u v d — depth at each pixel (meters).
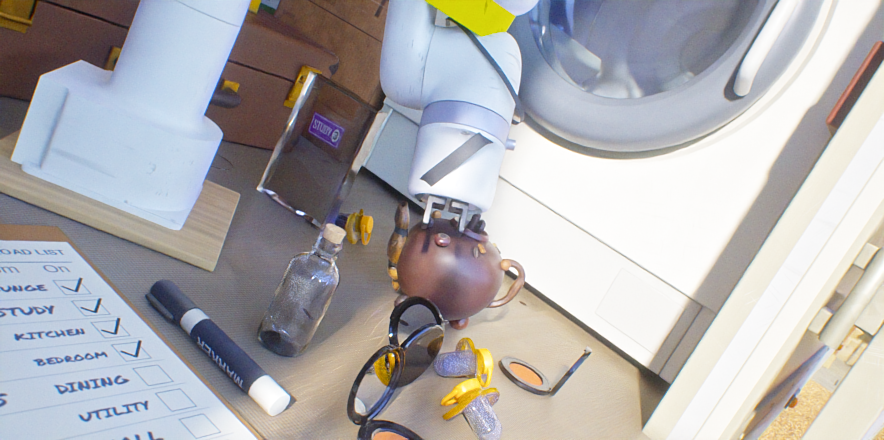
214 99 0.849
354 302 0.687
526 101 0.962
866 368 0.657
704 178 0.876
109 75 0.662
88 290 0.474
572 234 0.968
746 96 0.826
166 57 0.590
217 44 0.606
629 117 0.883
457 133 0.597
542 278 0.988
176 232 0.613
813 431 0.677
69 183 0.586
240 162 0.914
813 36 0.827
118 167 0.591
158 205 0.621
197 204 0.692
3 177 0.552
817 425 0.675
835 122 0.707
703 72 0.859
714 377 0.711
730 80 0.823
